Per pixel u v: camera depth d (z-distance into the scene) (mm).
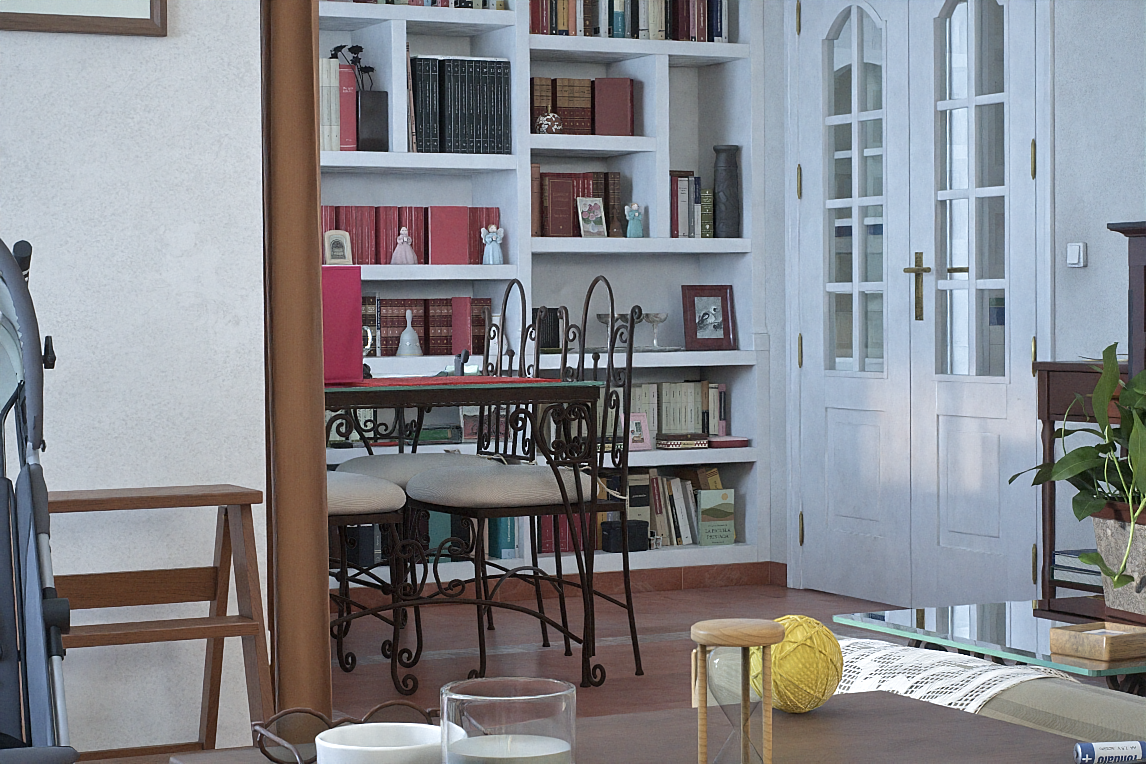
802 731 1767
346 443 7364
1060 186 6585
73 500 3862
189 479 4323
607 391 6130
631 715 1842
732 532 8017
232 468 4358
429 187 7861
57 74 4201
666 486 7984
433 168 7522
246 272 4361
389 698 5727
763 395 7991
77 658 4241
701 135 8277
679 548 7906
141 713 4294
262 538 4387
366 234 7512
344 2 7339
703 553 7904
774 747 1705
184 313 4312
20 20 4147
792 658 1815
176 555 4316
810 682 1816
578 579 7690
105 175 4243
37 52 4184
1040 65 6636
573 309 8103
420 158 7461
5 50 4160
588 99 7865
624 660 6305
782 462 7939
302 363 4523
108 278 4249
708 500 7978
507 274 7601
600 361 7720
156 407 4293
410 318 7567
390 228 7546
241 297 4358
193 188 4314
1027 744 1708
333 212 7462
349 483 5724
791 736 1747
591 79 8112
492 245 7614
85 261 4230
